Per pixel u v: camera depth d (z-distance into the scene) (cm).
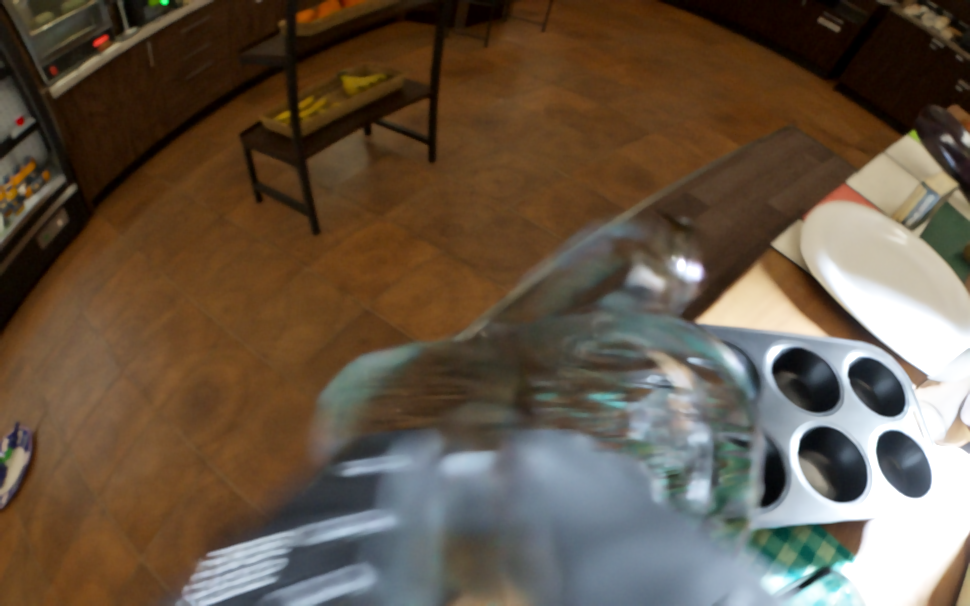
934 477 43.9
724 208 175.5
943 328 53.8
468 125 143.4
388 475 7.8
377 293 120.4
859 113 253.8
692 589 7.1
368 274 120.2
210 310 99.0
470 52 153.9
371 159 126.2
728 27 238.6
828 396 42.9
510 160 146.0
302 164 86.6
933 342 52.1
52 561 68.7
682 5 228.0
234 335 102.0
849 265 50.0
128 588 81.7
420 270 126.4
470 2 128.0
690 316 156.0
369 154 126.2
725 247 169.7
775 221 184.1
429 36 148.5
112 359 82.1
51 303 61.7
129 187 76.9
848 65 229.0
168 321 92.3
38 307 56.7
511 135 149.0
